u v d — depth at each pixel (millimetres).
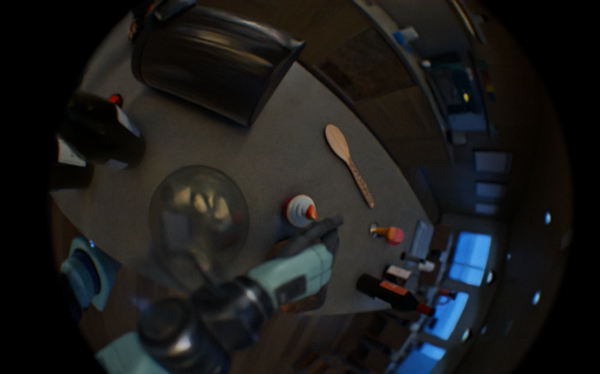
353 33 762
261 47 127
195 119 247
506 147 1108
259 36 121
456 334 2202
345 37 822
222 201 299
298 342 1608
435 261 2021
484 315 1851
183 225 89
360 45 852
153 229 220
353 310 572
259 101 171
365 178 521
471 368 791
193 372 59
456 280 3040
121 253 170
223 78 140
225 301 115
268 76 148
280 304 163
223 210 301
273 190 357
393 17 724
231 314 107
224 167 295
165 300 98
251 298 136
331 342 1959
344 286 518
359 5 490
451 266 3340
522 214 1283
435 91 1017
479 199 2521
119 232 170
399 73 946
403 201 692
